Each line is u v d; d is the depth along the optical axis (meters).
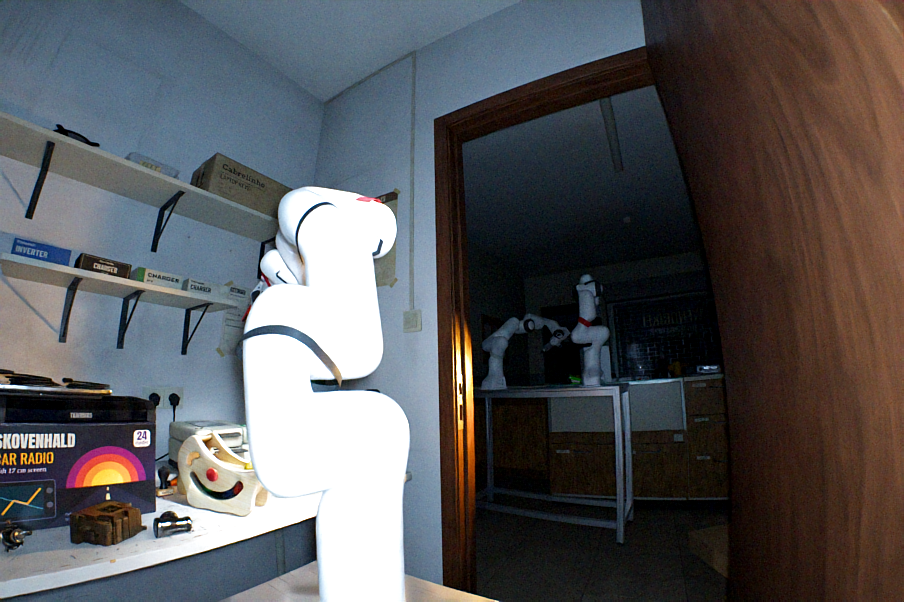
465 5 1.371
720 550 1.278
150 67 1.087
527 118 1.347
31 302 0.749
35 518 0.407
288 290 0.313
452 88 1.440
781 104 0.297
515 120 1.361
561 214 3.550
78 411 0.519
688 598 1.117
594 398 2.462
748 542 0.540
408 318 1.315
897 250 0.170
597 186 2.975
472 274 4.153
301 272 0.686
